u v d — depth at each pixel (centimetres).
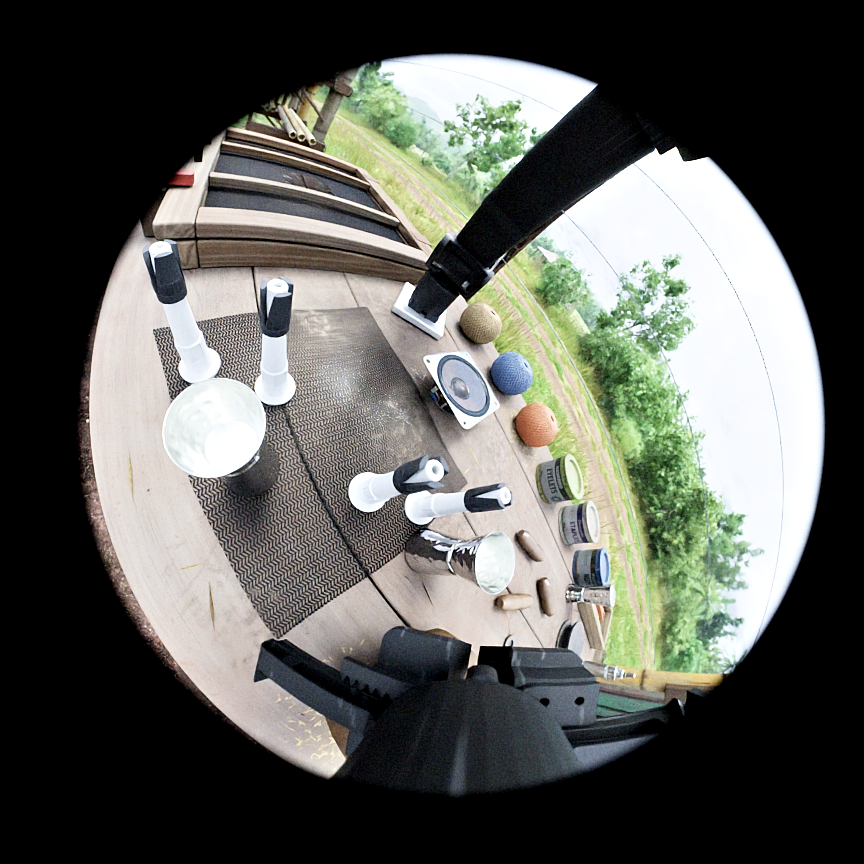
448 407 26.3
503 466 31.9
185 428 5.4
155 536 5.8
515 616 22.3
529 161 8.2
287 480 13.6
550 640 24.6
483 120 698.7
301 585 11.3
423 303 28.0
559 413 320.0
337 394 18.8
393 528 17.8
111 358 5.1
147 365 7.5
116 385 5.5
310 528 13.4
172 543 6.5
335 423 17.7
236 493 10.5
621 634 255.4
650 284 698.6
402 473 10.8
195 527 8.0
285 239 15.2
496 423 34.9
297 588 10.9
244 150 11.9
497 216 13.6
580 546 41.9
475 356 38.7
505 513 28.4
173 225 6.0
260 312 8.0
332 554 13.7
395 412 22.5
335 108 40.5
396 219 31.6
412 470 10.0
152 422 7.4
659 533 715.0
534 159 7.9
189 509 8.1
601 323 733.4
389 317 27.4
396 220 31.4
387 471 19.5
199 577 7.0
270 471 11.2
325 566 12.9
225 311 12.9
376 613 13.6
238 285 14.1
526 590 25.4
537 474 37.4
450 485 23.8
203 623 5.8
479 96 536.1
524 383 35.5
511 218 13.3
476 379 29.1
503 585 12.3
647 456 811.1
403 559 17.2
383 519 17.5
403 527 18.4
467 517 23.9
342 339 21.1
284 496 13.0
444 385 23.7
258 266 16.0
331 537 14.1
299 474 14.3
